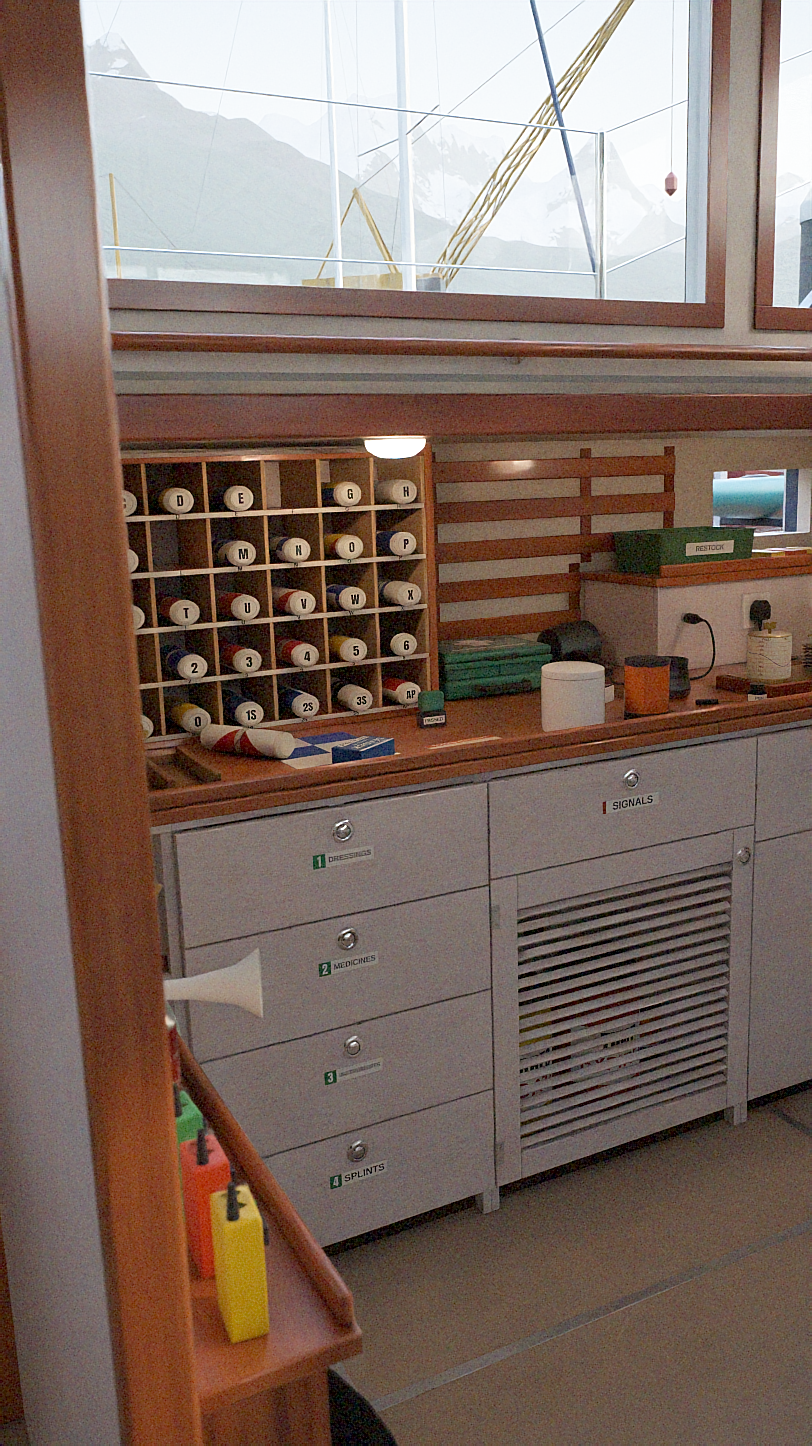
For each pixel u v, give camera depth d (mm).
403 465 2382
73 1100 812
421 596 2381
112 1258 743
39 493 644
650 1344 1862
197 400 1615
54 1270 1077
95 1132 727
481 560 2844
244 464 2246
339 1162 2015
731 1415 1717
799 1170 2306
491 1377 1805
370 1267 2067
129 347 1529
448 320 1780
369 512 2291
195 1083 1273
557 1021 2414
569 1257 2074
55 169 620
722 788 2268
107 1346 809
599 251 2895
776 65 1964
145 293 1566
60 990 803
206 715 2171
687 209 1999
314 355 1694
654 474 3033
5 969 1150
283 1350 900
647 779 2179
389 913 1975
